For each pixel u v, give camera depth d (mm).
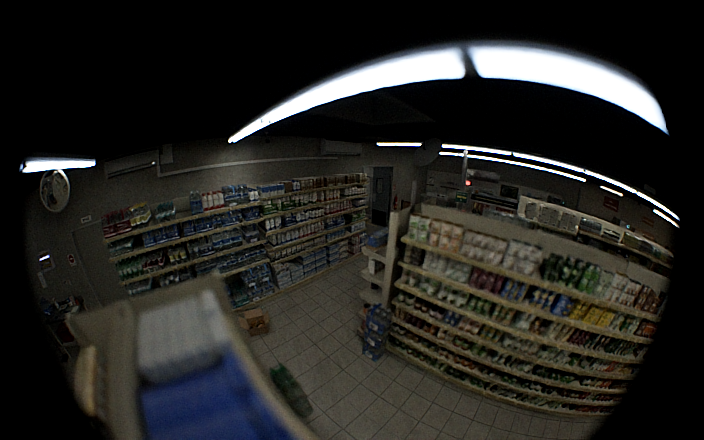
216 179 2628
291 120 1960
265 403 290
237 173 2875
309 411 1312
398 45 500
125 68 190
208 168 2483
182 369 308
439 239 1613
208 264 2357
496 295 1225
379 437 1057
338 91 844
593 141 534
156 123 910
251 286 2945
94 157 727
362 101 2059
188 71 461
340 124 2358
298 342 2391
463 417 1070
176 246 2031
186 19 182
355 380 1827
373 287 2396
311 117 1873
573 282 689
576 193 3632
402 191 7017
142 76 306
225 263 2569
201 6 165
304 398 1195
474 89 747
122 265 1293
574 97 309
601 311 402
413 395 1541
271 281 3211
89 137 371
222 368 356
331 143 3945
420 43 456
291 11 305
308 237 3659
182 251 2027
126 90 309
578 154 1055
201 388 268
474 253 1346
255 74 697
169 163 1976
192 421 161
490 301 1269
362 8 310
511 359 1073
